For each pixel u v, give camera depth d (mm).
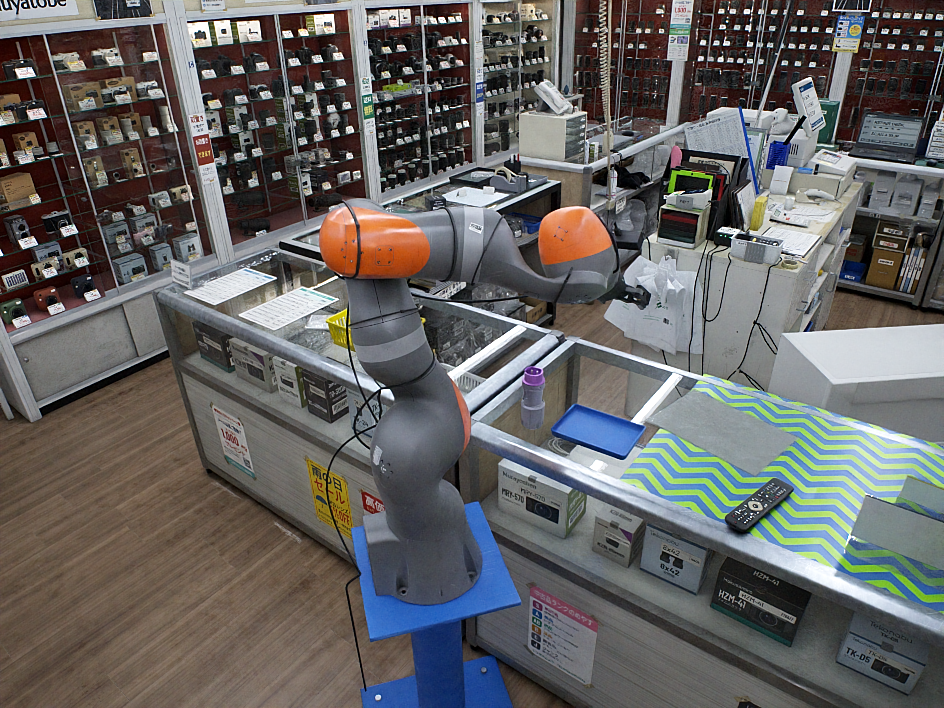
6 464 3026
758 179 3125
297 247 2874
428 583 1359
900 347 2227
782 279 2482
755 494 1361
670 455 1518
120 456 3062
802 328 3130
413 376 1199
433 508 1280
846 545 1250
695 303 2717
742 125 2931
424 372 1208
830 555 1230
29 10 2804
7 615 2252
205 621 2225
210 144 3708
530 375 1545
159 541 2567
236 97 3844
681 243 2689
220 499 2779
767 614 1410
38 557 2499
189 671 2054
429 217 1093
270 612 2254
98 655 2108
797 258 2528
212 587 2357
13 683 2014
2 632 2188
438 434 1225
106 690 1995
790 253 2603
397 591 1394
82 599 2315
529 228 3749
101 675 2042
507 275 1125
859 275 4437
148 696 1977
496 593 1395
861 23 5292
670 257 2703
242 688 1999
